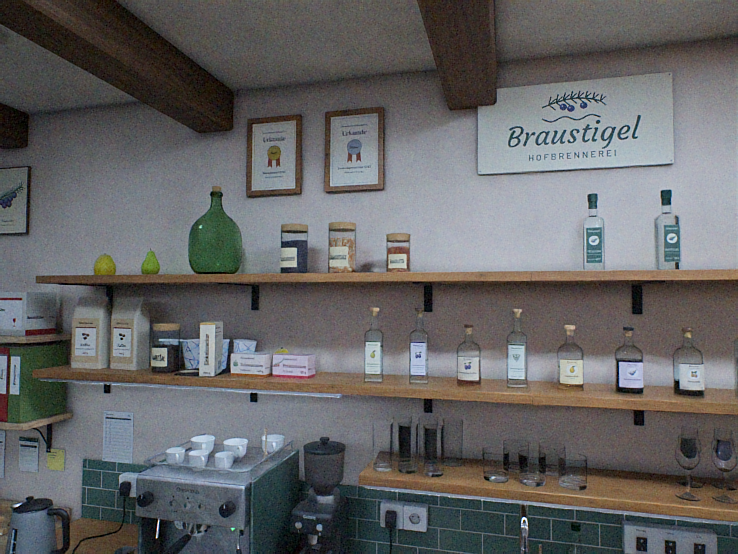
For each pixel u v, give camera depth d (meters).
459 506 1.820
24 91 2.133
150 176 2.211
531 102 1.804
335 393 1.670
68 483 2.254
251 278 1.762
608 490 1.518
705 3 1.480
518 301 1.806
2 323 2.138
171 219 2.176
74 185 2.311
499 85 1.852
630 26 1.606
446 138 1.893
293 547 1.845
